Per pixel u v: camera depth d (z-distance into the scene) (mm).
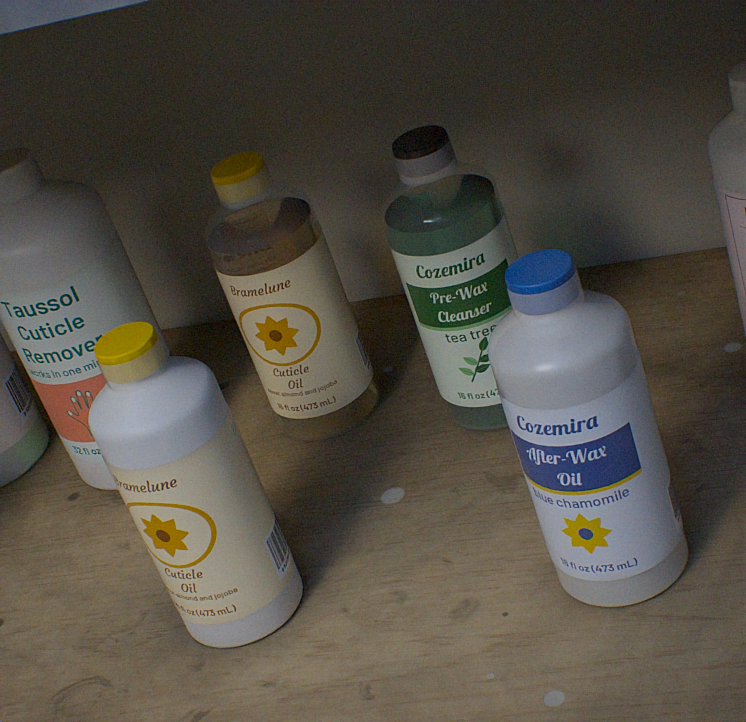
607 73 987
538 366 706
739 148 816
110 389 783
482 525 865
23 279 919
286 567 841
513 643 780
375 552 874
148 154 1095
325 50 1020
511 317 729
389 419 980
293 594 847
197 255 1136
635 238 1051
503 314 896
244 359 1098
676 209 1032
